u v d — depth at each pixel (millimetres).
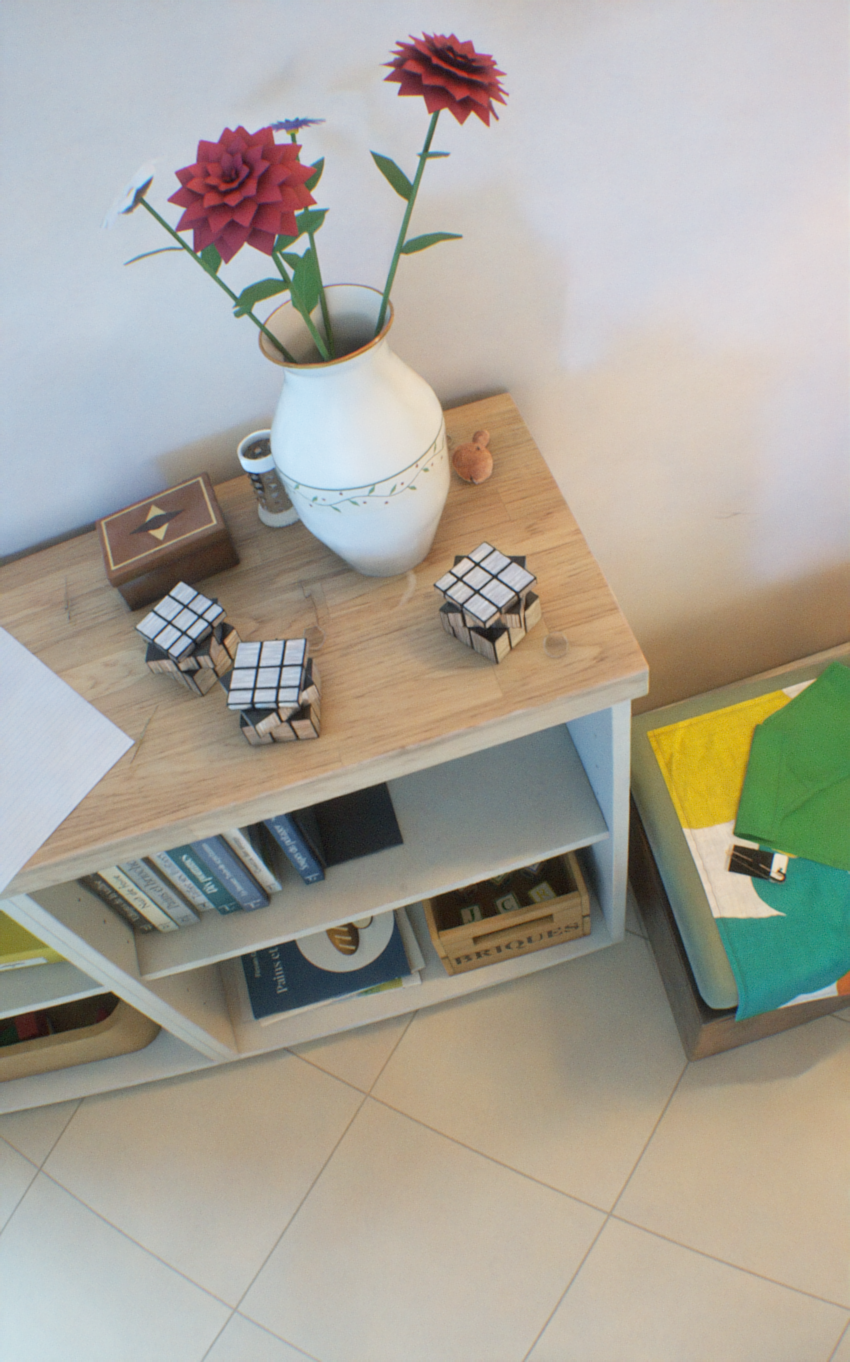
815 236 916
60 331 798
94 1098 1485
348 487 746
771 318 998
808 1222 1223
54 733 844
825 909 1099
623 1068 1400
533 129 761
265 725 765
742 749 1225
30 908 910
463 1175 1351
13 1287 1317
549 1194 1316
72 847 782
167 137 683
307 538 915
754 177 844
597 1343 1183
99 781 811
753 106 776
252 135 466
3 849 790
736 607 1424
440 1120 1400
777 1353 1125
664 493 1188
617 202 842
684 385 1052
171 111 666
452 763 1214
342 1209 1346
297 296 594
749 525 1280
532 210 831
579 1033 1439
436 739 785
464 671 812
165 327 830
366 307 720
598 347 981
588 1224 1283
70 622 911
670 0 674
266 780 788
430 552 883
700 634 1455
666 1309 1194
